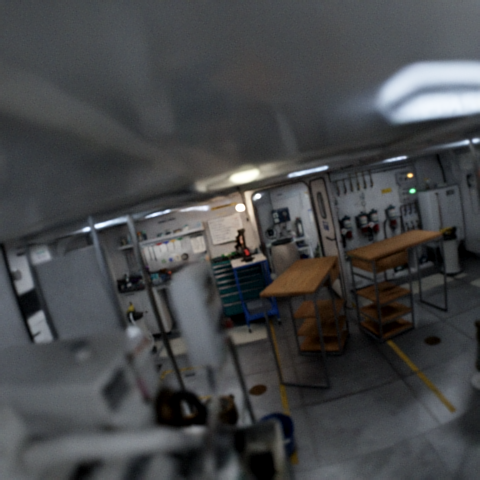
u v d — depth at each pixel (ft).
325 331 9.807
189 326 3.366
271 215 23.719
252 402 8.142
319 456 5.456
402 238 10.125
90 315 5.746
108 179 2.483
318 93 1.490
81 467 2.496
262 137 2.422
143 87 0.960
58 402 2.269
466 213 13.852
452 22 0.724
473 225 13.411
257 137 2.377
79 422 2.265
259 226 23.931
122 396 2.518
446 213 14.146
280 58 0.979
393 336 9.344
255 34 0.776
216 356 3.415
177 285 3.308
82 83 0.785
